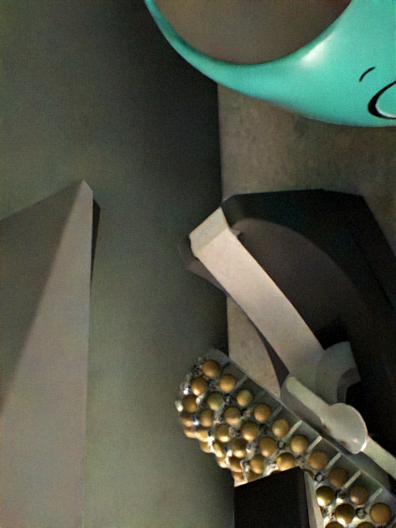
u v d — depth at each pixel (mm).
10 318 65
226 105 382
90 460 387
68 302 69
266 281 311
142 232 391
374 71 226
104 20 361
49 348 63
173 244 405
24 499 52
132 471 406
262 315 320
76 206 78
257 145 374
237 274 315
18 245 77
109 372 388
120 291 386
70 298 69
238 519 114
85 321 70
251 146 377
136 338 397
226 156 388
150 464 413
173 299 409
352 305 313
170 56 389
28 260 73
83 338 68
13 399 55
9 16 331
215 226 309
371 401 307
